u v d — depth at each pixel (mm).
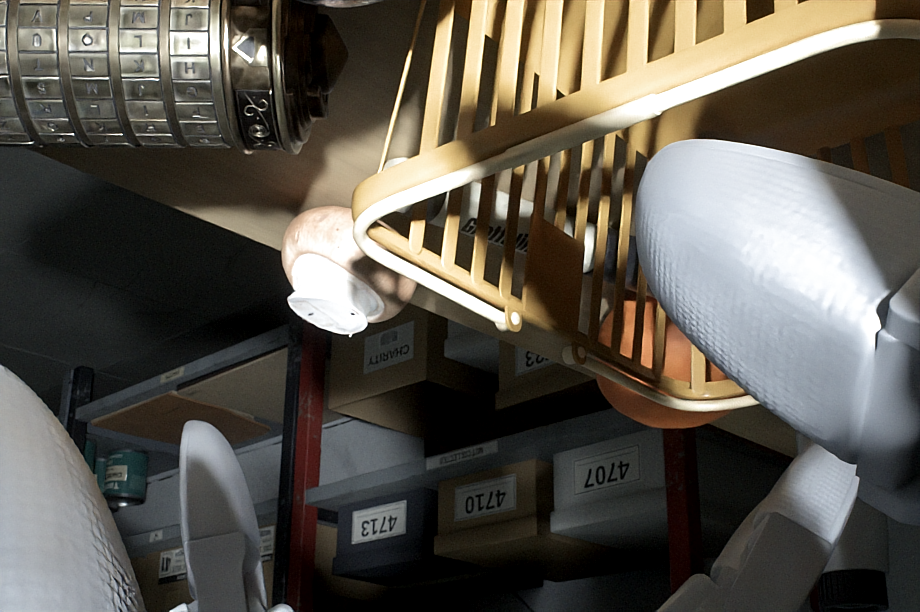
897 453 114
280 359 2700
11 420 73
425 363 2353
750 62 226
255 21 301
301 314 458
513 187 339
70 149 419
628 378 378
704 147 124
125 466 3351
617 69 369
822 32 219
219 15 303
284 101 307
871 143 414
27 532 66
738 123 396
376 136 411
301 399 2522
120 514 3715
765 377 118
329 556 2572
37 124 313
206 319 2912
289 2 305
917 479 118
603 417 1976
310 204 455
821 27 221
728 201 117
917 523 118
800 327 111
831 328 108
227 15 301
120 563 74
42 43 302
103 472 3440
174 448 3426
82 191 2342
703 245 117
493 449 2120
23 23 302
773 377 117
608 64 366
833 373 110
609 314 519
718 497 2020
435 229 473
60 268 2658
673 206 121
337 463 3096
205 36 302
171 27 302
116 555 74
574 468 2065
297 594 2364
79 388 3169
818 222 112
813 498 273
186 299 2805
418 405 2700
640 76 241
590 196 448
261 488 3280
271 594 2503
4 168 2263
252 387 2867
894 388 108
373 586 2642
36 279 2709
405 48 365
